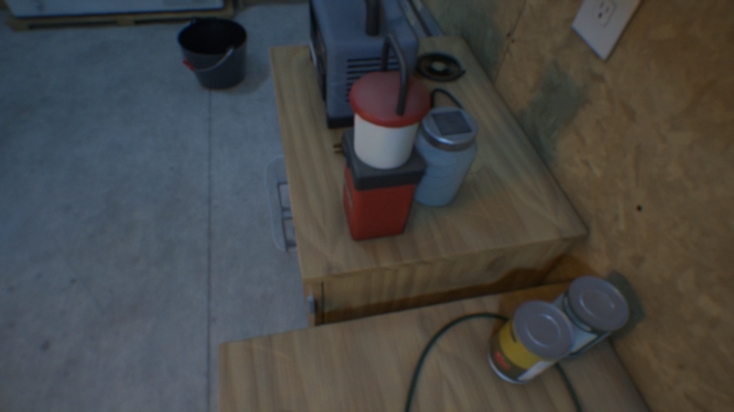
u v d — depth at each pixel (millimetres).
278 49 896
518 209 665
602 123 593
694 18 450
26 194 1659
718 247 456
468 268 669
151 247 1547
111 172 1754
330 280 601
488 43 866
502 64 825
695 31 450
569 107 655
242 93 2121
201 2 2416
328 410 551
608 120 582
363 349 603
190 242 1570
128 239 1562
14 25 2300
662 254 526
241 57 2036
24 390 1231
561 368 604
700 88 453
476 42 914
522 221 650
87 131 1891
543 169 723
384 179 500
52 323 1355
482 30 883
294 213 633
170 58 2264
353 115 736
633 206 559
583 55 612
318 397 560
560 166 694
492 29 844
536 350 507
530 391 582
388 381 578
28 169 1736
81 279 1453
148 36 2378
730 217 440
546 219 656
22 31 2331
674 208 501
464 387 580
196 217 1641
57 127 1894
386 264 589
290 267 1531
